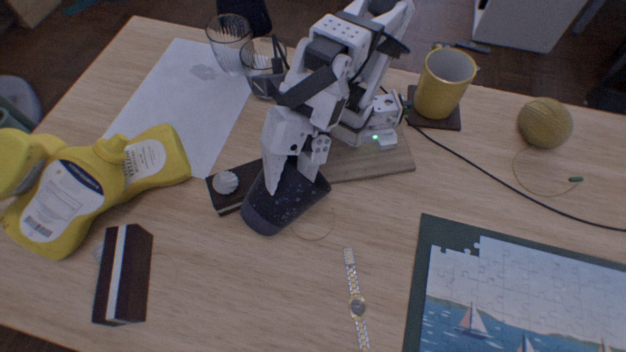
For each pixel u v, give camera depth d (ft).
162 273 1.571
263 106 2.069
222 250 1.628
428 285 1.536
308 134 1.170
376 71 1.430
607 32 6.136
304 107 1.108
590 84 5.500
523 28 5.532
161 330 1.454
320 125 1.092
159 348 1.420
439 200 1.771
